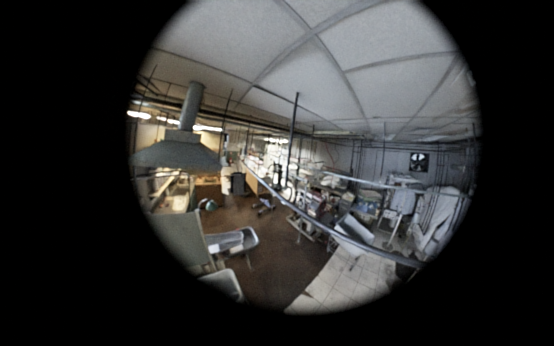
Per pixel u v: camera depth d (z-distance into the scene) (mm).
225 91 781
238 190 1684
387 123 1169
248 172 4021
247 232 1089
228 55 353
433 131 956
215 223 1463
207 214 1602
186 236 325
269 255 1148
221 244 578
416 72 290
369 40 251
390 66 335
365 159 3611
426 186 1861
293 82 641
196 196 1608
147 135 509
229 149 6755
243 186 1783
